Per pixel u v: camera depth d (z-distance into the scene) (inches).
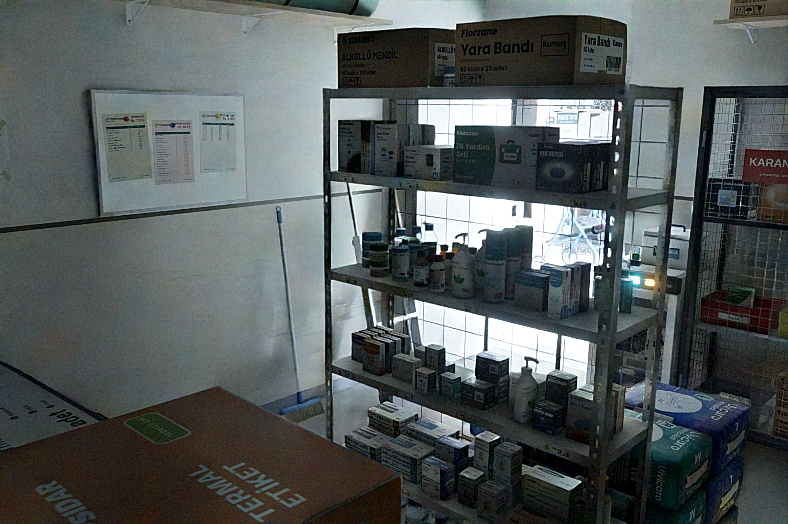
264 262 156.93
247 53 145.93
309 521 8.39
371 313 169.05
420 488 97.93
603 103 394.11
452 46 88.66
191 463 9.68
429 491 96.35
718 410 100.74
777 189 141.33
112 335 133.76
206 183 142.80
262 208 154.39
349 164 97.53
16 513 8.45
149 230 136.04
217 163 143.90
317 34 158.22
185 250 142.28
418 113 175.85
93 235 128.31
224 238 148.50
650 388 85.70
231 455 9.92
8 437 13.08
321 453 10.01
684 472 87.48
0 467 9.52
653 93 73.06
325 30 159.69
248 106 147.99
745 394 162.65
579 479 94.42
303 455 9.94
